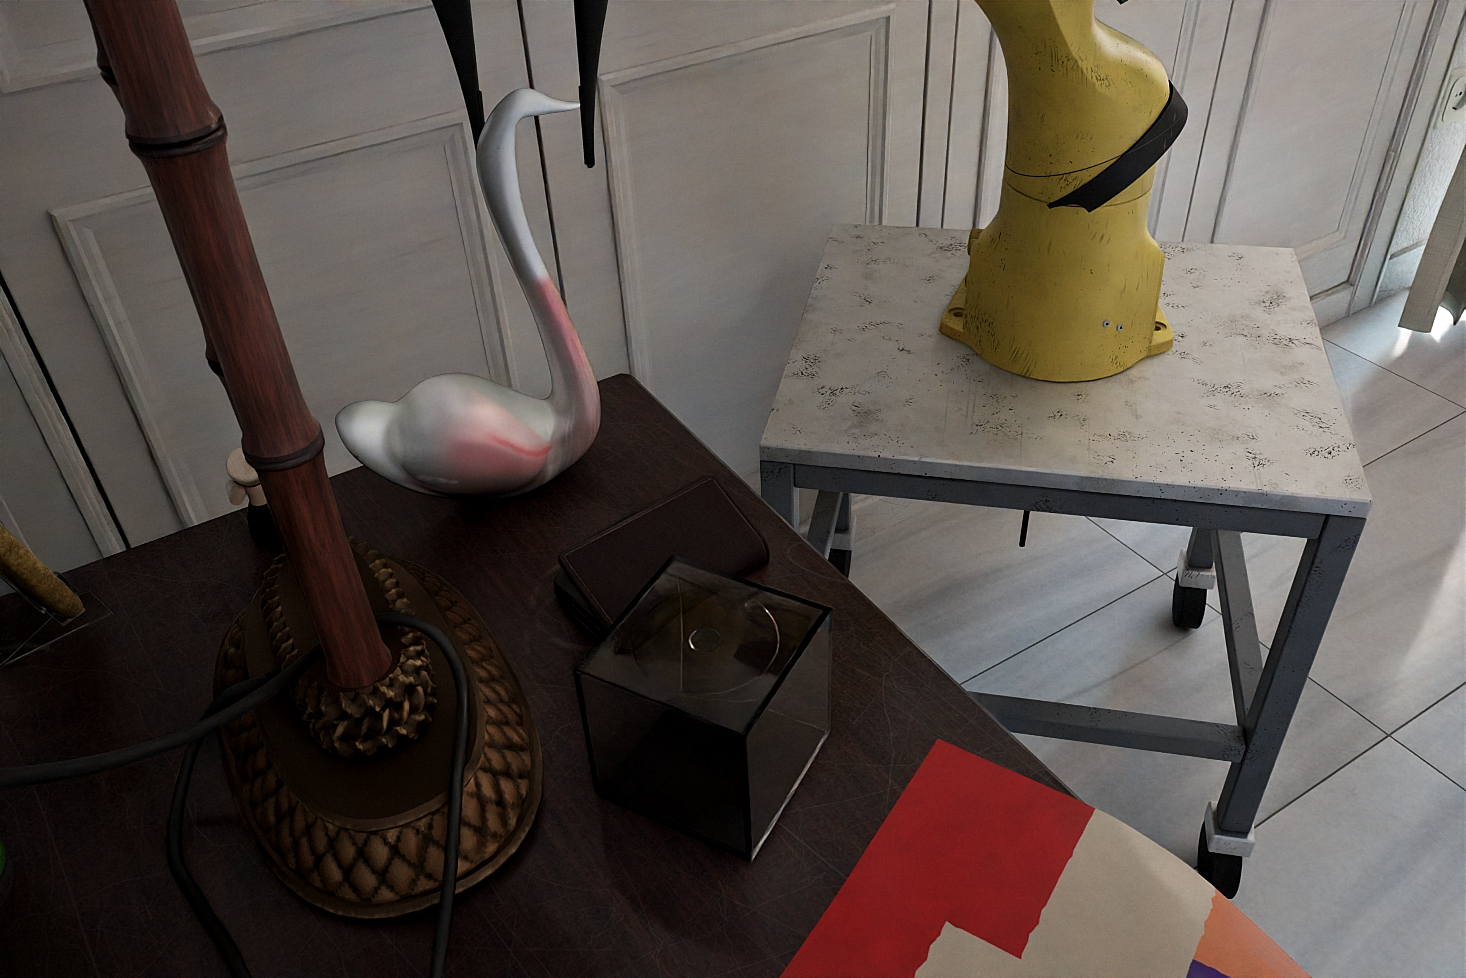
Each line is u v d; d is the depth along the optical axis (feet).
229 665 1.855
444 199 3.232
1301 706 4.167
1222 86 4.727
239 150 2.886
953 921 1.505
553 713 1.818
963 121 4.090
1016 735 4.119
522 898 1.570
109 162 2.749
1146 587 4.663
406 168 3.131
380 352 3.367
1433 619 4.466
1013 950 1.471
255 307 1.244
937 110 3.998
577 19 1.890
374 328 3.319
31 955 1.535
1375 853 3.699
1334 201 5.594
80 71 2.605
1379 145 5.551
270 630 1.672
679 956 1.497
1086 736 3.324
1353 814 3.813
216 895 1.593
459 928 1.540
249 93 2.832
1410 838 3.736
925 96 3.947
